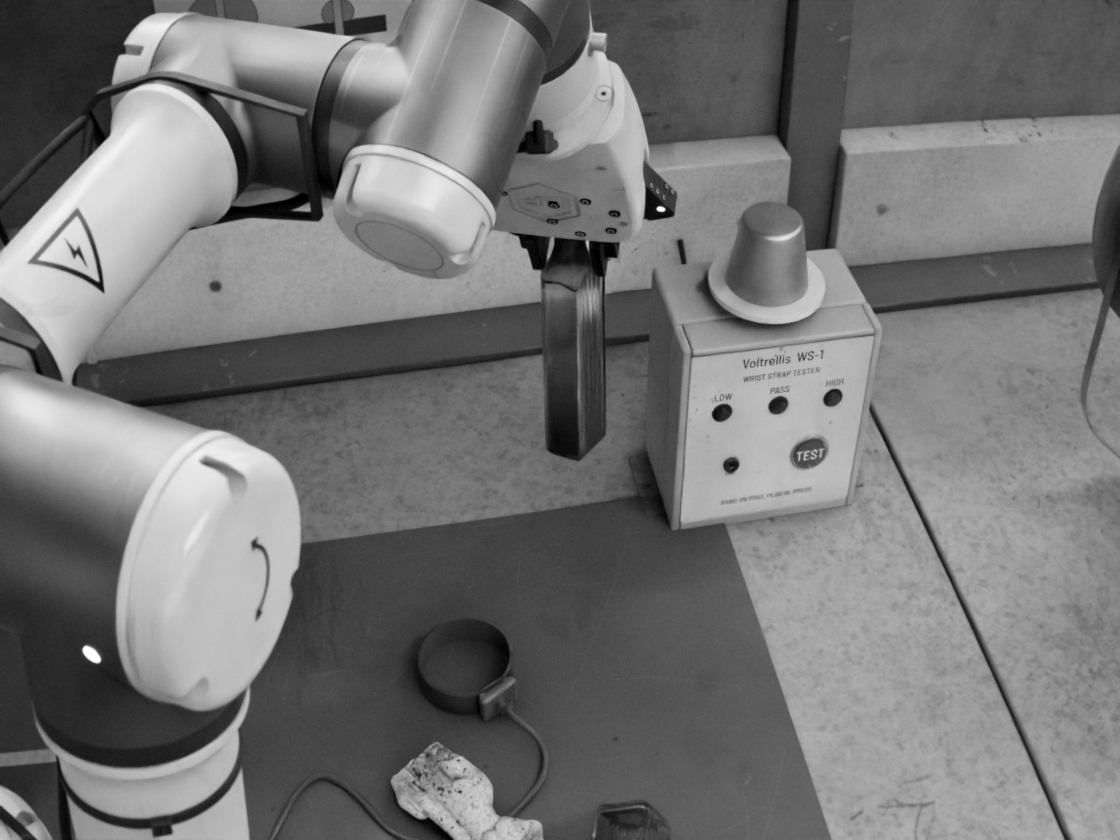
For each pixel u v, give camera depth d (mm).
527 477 991
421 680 839
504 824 752
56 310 448
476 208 506
